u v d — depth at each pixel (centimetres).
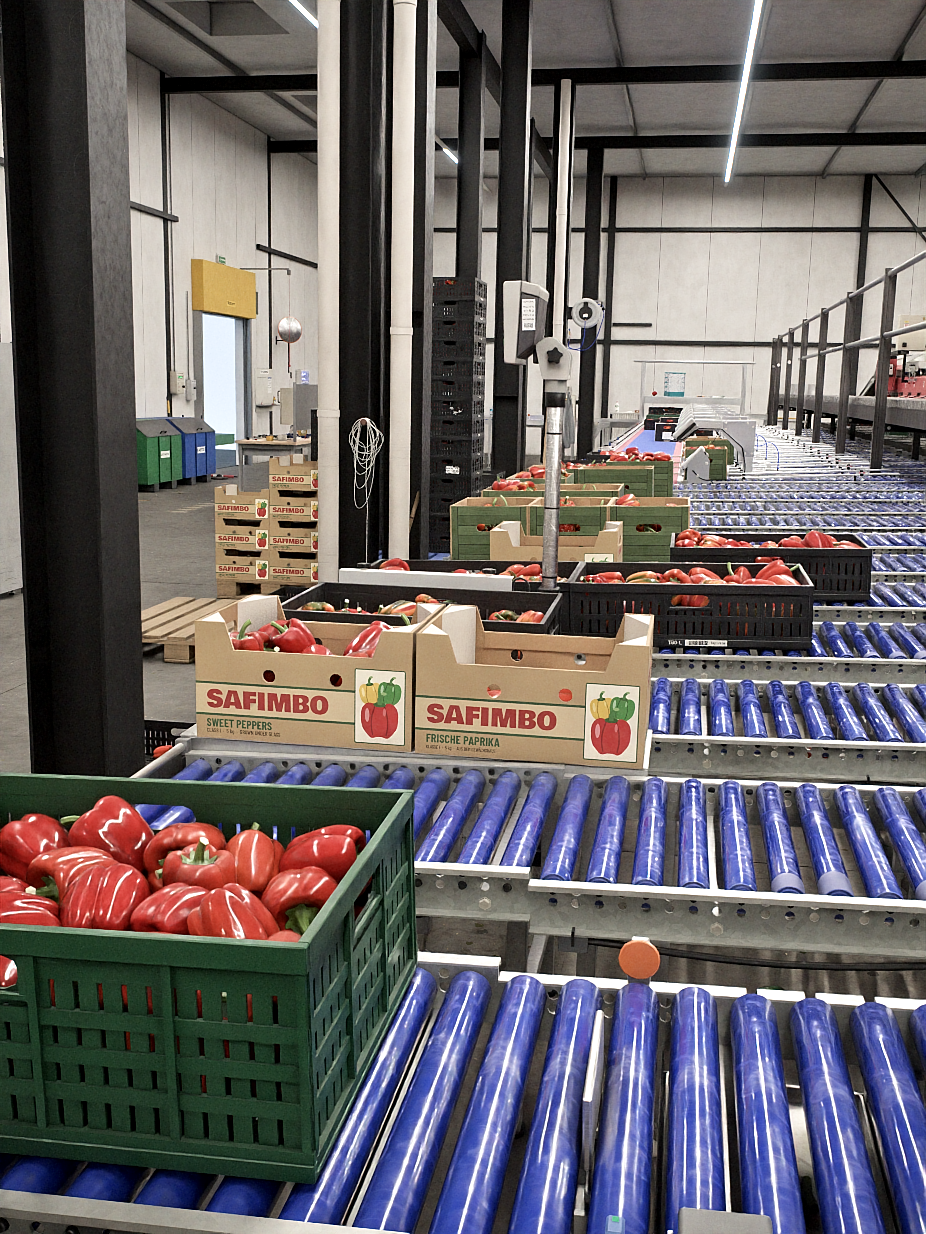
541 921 169.3
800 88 1858.1
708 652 314.8
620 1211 98.9
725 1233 81.5
